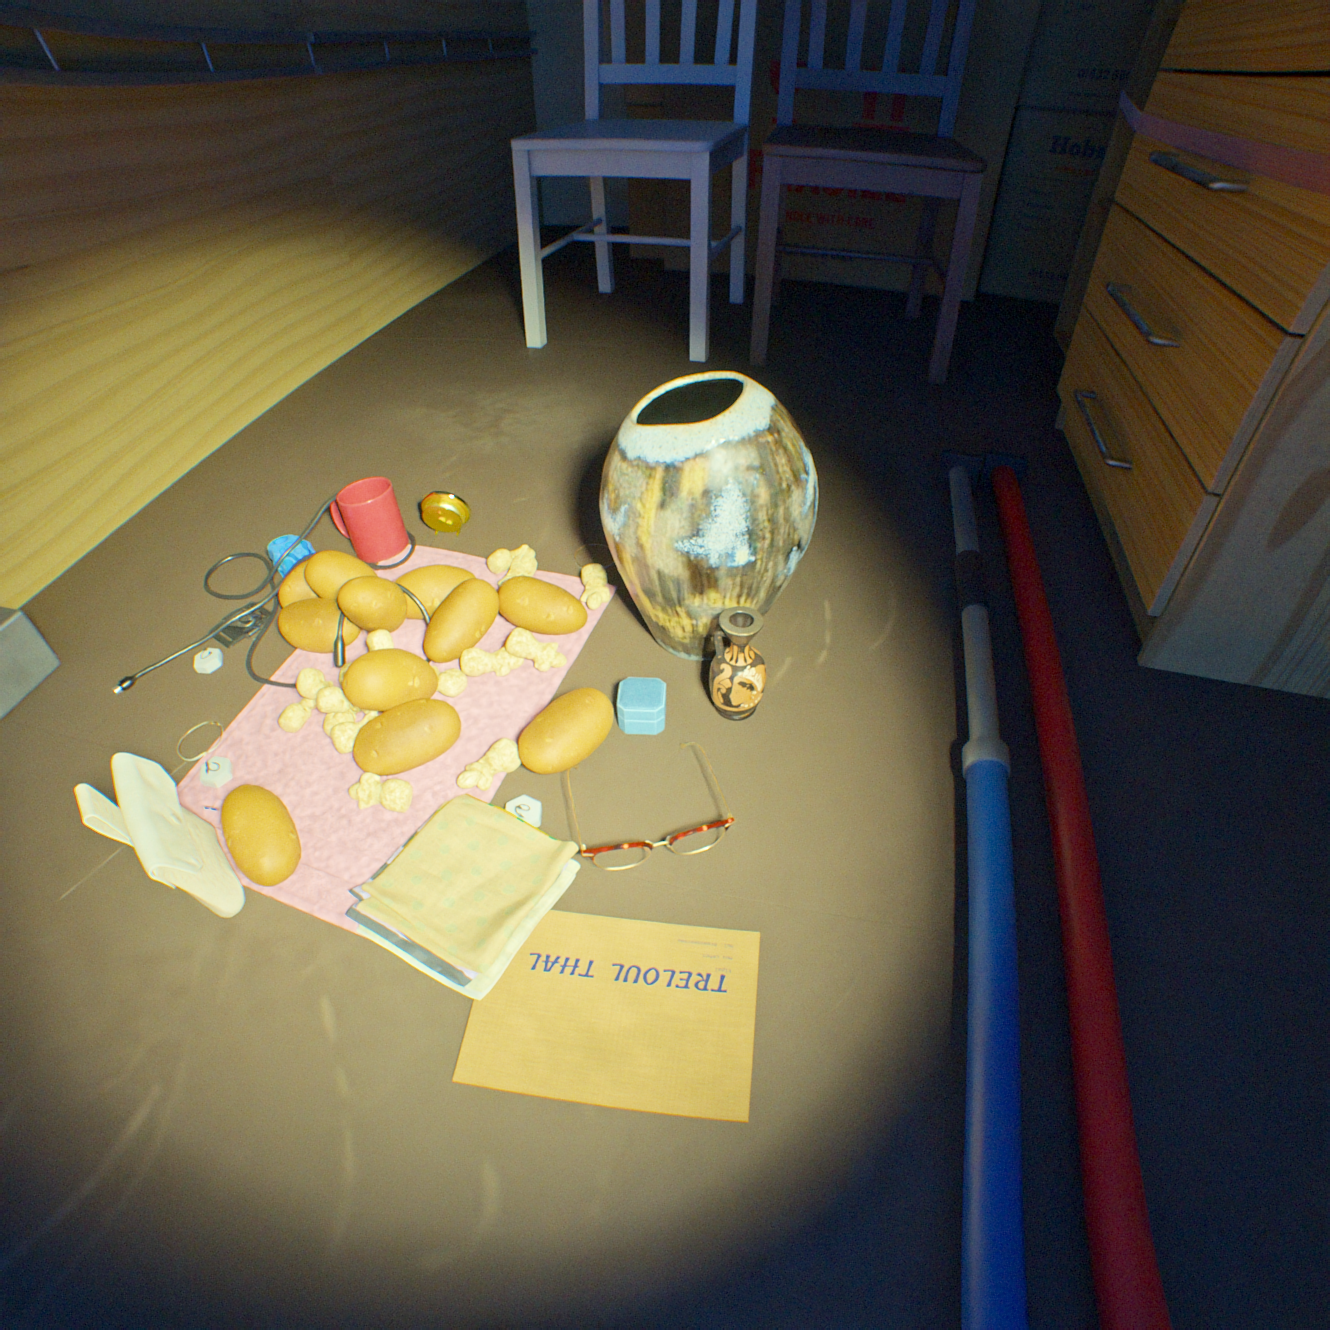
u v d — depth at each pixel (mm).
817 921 673
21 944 625
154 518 1170
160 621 972
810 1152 530
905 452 1305
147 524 1157
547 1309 451
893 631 958
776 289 1856
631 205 2120
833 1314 450
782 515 743
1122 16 1563
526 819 734
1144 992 611
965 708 863
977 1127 497
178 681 886
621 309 1856
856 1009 613
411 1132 533
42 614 986
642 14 1755
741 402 703
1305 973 616
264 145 1281
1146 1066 564
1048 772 741
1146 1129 529
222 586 1027
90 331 1030
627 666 909
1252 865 701
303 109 1354
